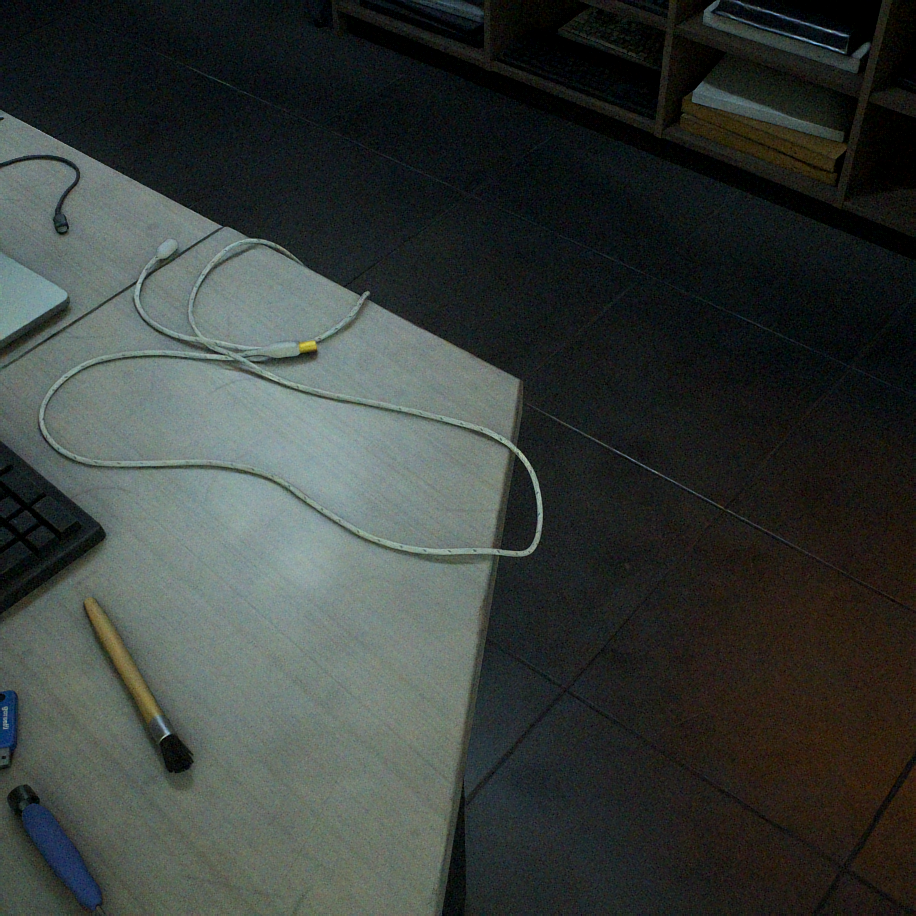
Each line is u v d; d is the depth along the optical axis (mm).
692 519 2106
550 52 2957
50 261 1132
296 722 799
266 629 849
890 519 2101
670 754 1800
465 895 1641
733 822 1727
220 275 1115
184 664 830
